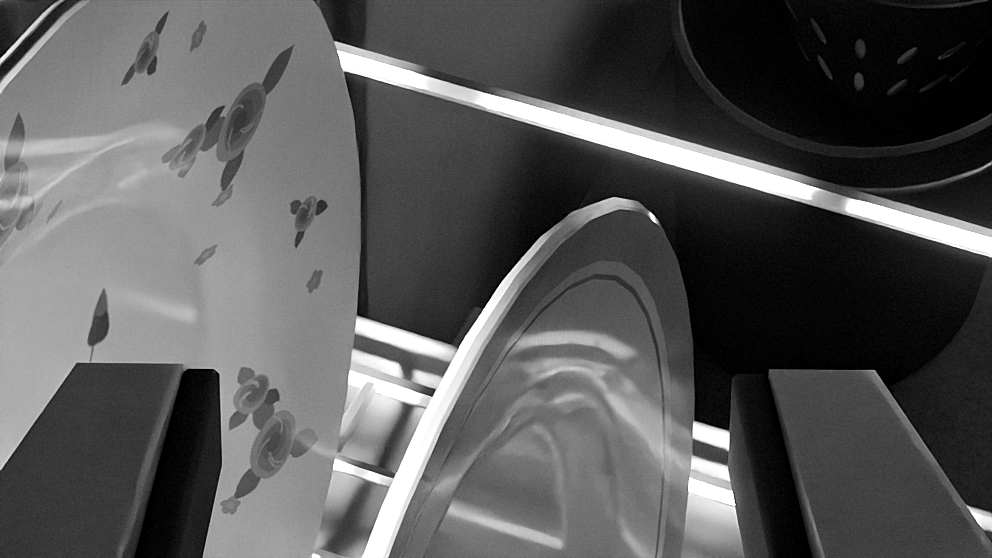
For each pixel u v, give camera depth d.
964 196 1.859
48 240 0.467
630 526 0.545
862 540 0.124
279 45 0.513
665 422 0.543
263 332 0.557
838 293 1.887
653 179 2.153
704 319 1.989
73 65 0.432
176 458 0.136
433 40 1.636
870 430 0.138
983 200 1.890
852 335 1.926
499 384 0.437
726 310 1.951
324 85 0.538
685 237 1.972
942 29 1.886
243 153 0.519
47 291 0.472
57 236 0.470
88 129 0.450
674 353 0.534
